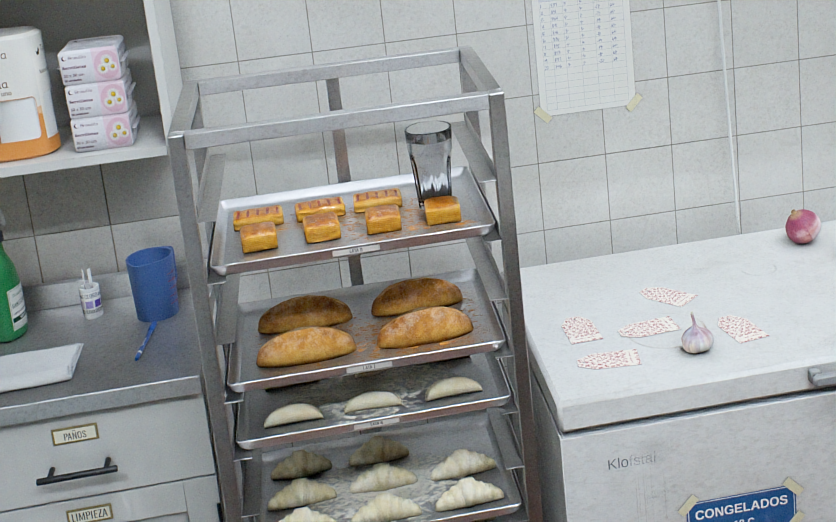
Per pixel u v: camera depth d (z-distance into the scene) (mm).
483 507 2232
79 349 2414
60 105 2537
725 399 2187
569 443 2153
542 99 2724
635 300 2499
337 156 2357
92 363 2353
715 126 2811
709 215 2857
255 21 2581
